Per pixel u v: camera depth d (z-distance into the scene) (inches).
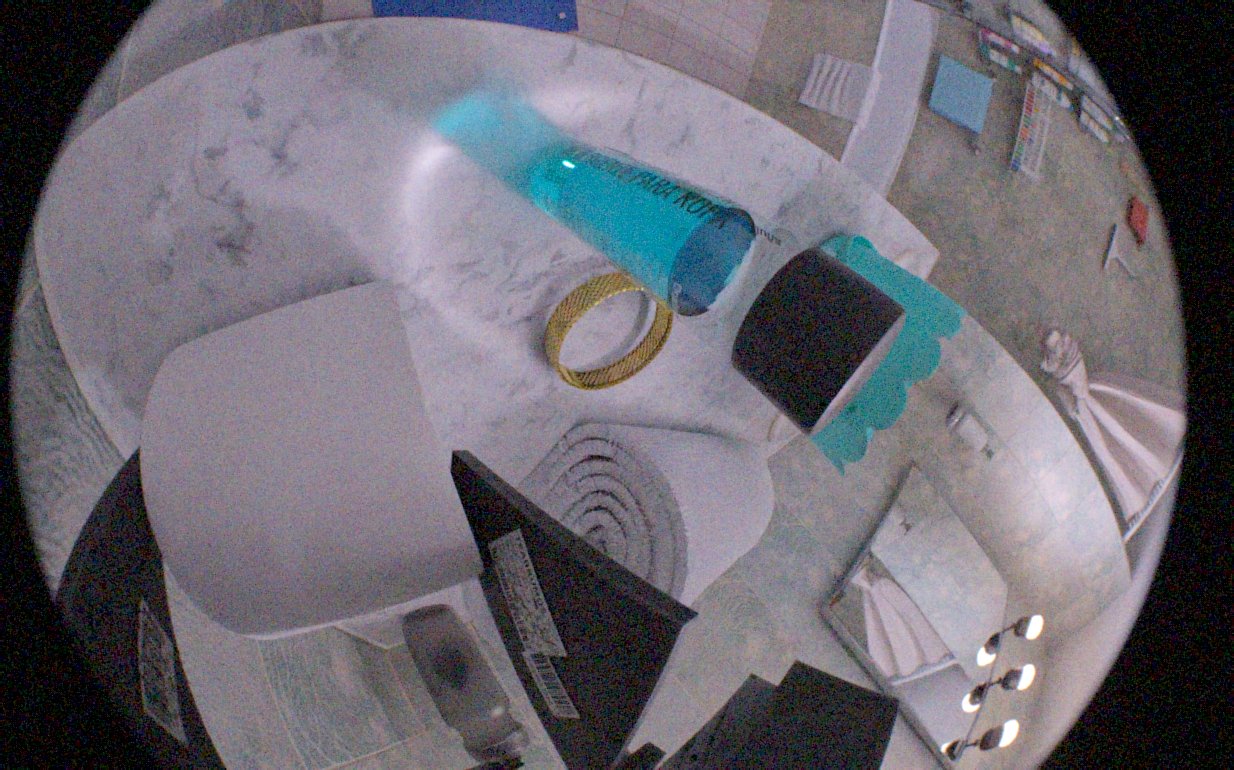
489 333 5.43
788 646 17.51
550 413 7.69
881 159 44.44
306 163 2.45
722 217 2.27
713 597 19.93
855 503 27.85
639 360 7.41
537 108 3.45
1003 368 23.83
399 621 11.75
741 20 31.32
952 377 30.08
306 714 3.97
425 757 8.43
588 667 2.04
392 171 3.10
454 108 2.98
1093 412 12.07
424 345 4.88
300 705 4.02
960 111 26.80
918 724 10.24
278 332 2.22
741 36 33.52
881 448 34.86
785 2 28.07
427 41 2.26
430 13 18.34
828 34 26.64
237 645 3.28
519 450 7.99
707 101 4.40
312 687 5.11
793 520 25.48
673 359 9.01
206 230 2.05
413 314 4.46
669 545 6.83
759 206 6.78
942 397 31.59
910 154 40.83
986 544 25.30
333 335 2.32
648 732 13.01
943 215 40.04
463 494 3.39
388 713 8.65
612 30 27.77
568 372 6.78
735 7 29.35
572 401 7.84
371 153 2.83
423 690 12.52
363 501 2.01
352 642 10.01
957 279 41.40
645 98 3.97
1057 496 16.45
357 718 6.17
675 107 4.27
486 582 3.05
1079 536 11.63
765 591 20.59
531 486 8.79
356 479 2.00
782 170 6.34
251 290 2.83
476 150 3.47
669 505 6.98
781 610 19.55
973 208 34.41
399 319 2.57
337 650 8.19
